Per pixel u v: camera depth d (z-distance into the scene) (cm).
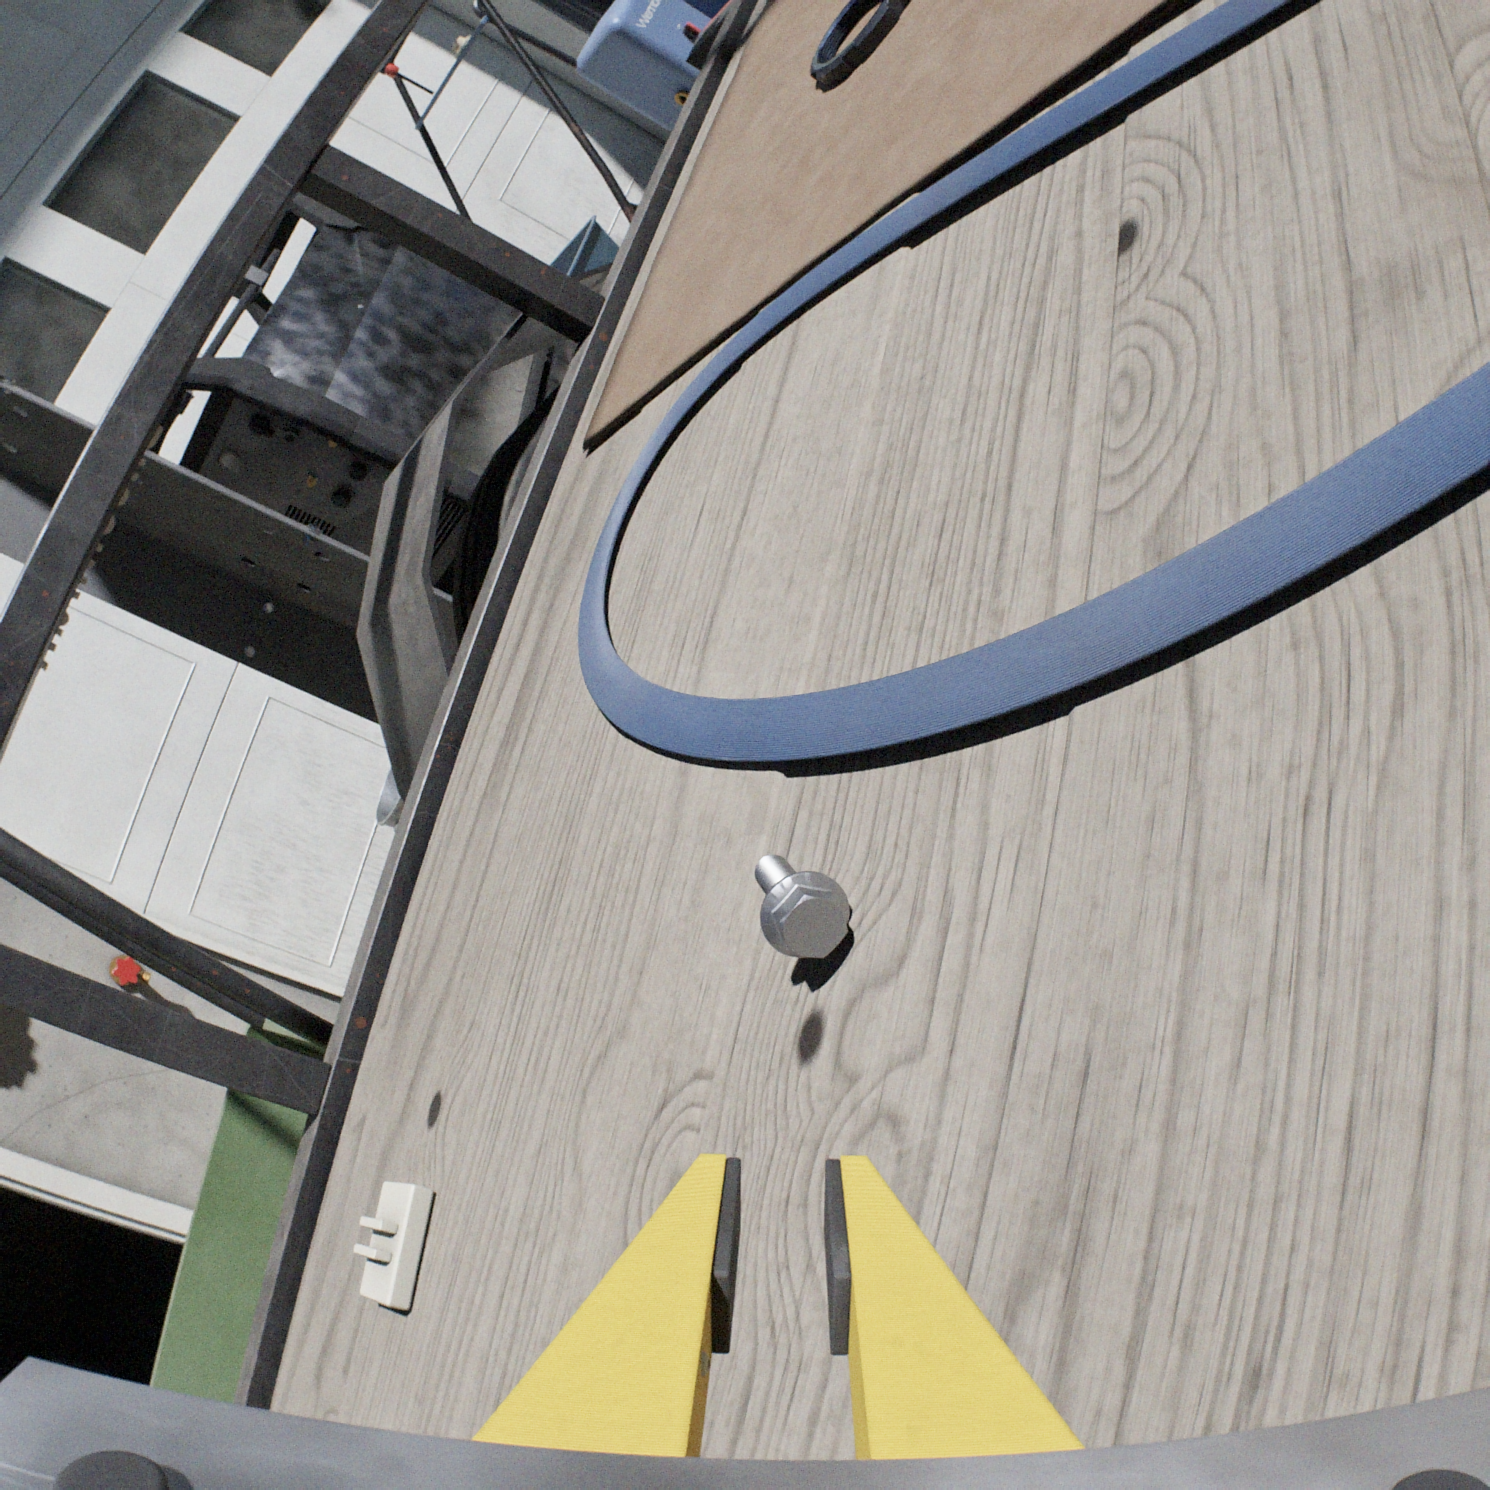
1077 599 31.9
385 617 89.9
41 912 196.2
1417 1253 16.7
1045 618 32.7
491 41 315.3
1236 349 29.9
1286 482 26.6
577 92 329.9
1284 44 32.7
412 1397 44.7
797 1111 32.8
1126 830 26.9
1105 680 29.5
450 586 169.2
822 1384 27.0
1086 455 34.0
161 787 231.9
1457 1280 15.9
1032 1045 26.5
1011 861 29.9
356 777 257.7
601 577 63.6
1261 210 31.0
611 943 46.0
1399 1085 18.5
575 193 322.2
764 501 51.2
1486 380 21.7
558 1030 46.8
